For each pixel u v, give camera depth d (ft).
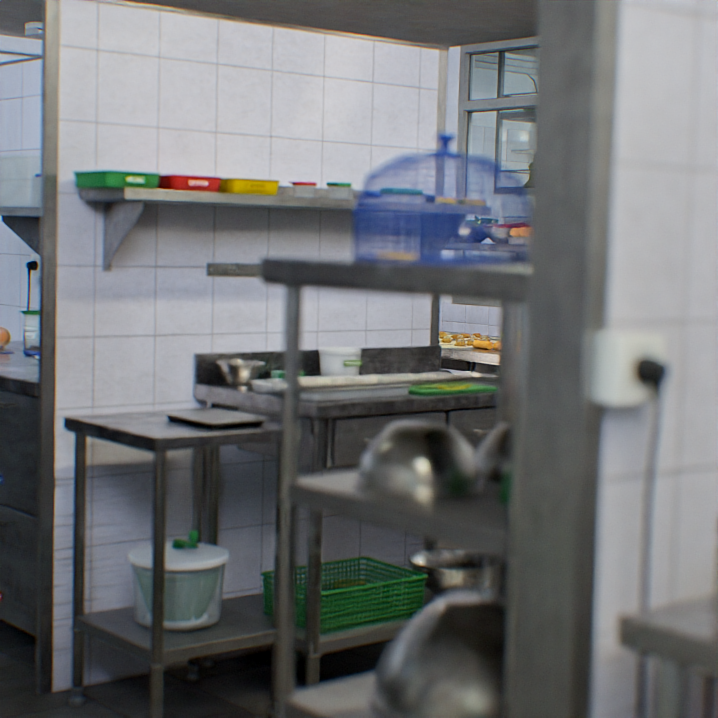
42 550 13.374
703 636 5.604
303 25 26.480
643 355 5.944
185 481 14.314
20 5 25.051
